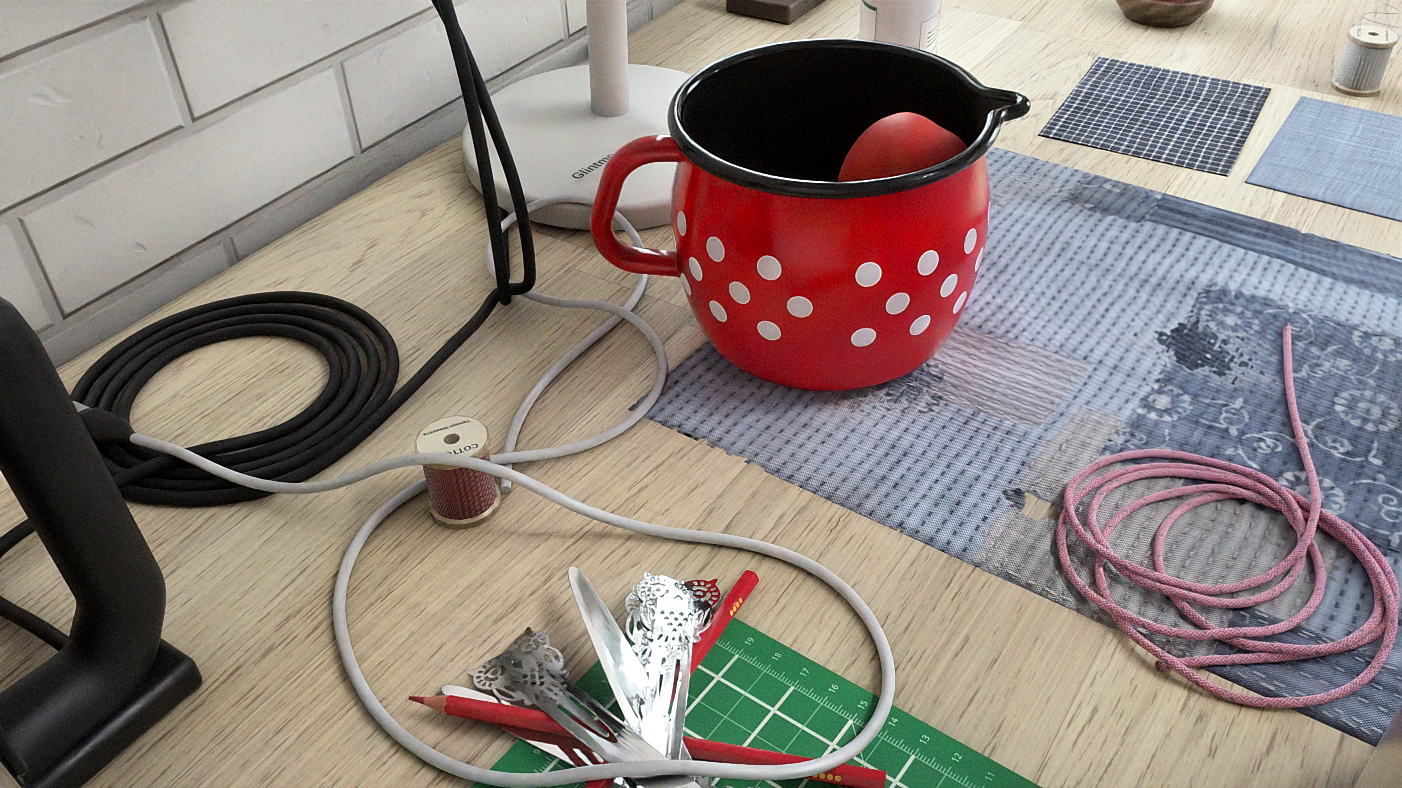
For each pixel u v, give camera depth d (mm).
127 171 628
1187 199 712
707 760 416
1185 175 737
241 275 679
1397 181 722
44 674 416
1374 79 807
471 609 481
